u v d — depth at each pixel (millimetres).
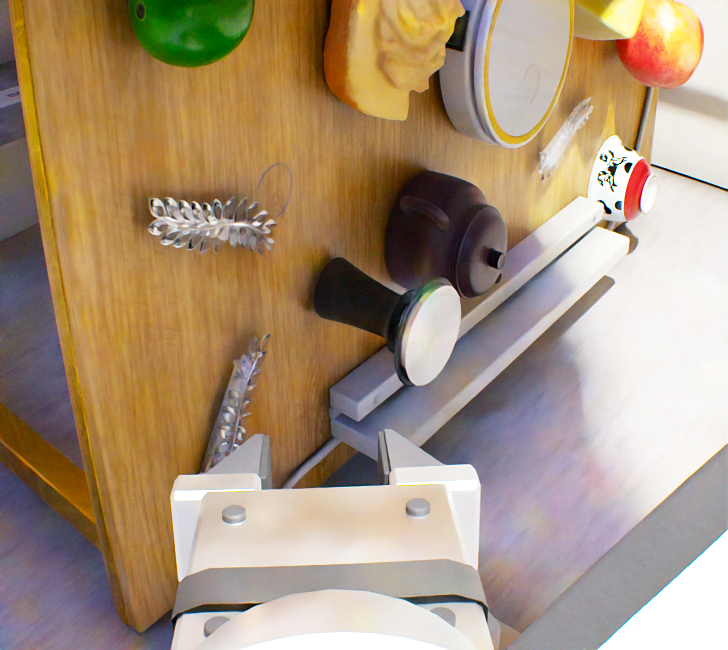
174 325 533
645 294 941
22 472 667
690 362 844
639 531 55
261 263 578
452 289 585
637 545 55
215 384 576
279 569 201
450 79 655
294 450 662
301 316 625
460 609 191
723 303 926
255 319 588
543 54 698
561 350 863
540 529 679
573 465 735
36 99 429
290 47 542
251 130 537
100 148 456
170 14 410
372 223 658
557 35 707
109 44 441
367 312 597
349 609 160
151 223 482
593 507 695
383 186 656
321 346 652
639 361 847
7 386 825
